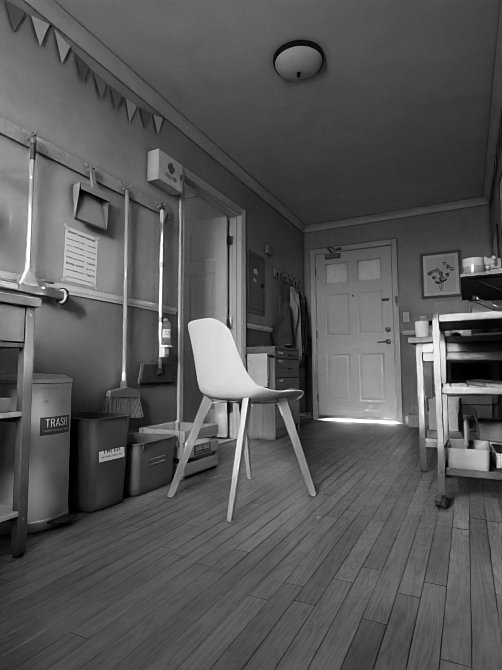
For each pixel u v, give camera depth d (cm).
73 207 225.2
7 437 162.4
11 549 140.5
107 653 92.5
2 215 190.0
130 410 249.7
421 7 217.7
